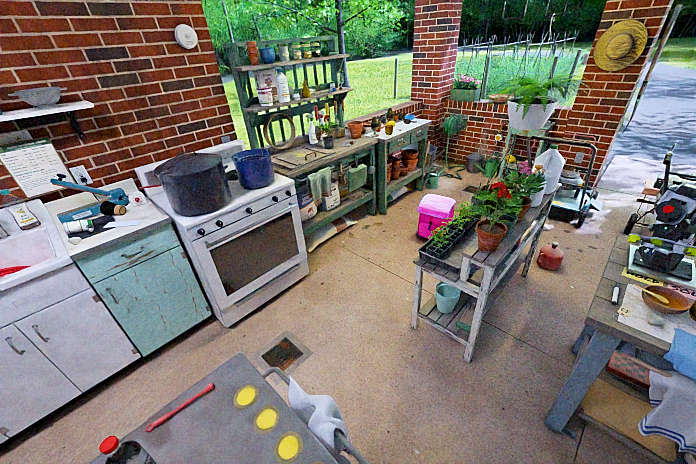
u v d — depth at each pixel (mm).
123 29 1777
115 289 1667
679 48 17652
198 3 1999
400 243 2929
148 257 1735
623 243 1460
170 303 1925
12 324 1407
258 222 1931
